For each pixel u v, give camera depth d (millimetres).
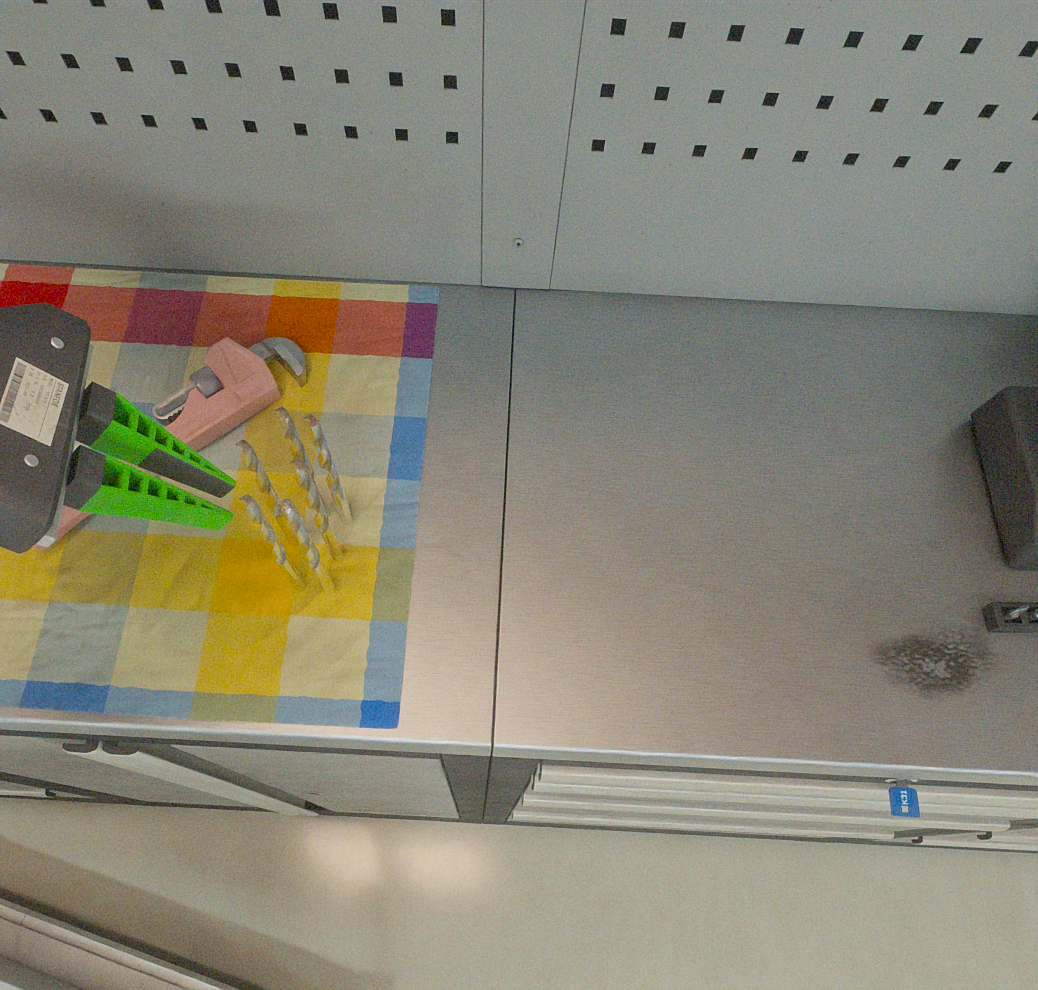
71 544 543
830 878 1374
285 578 537
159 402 563
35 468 310
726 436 589
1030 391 550
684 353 617
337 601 532
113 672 510
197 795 1082
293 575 506
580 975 1308
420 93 482
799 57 450
